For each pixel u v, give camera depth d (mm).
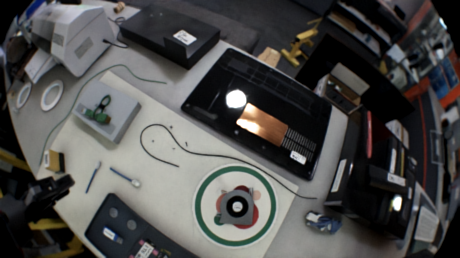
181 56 394
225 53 464
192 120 387
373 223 289
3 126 524
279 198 333
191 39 413
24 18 242
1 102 448
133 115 341
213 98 409
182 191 316
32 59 326
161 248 264
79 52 332
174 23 432
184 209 305
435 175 547
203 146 351
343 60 1062
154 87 404
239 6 1992
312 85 1392
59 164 271
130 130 342
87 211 268
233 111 403
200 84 418
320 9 2073
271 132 397
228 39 1162
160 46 402
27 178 907
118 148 325
